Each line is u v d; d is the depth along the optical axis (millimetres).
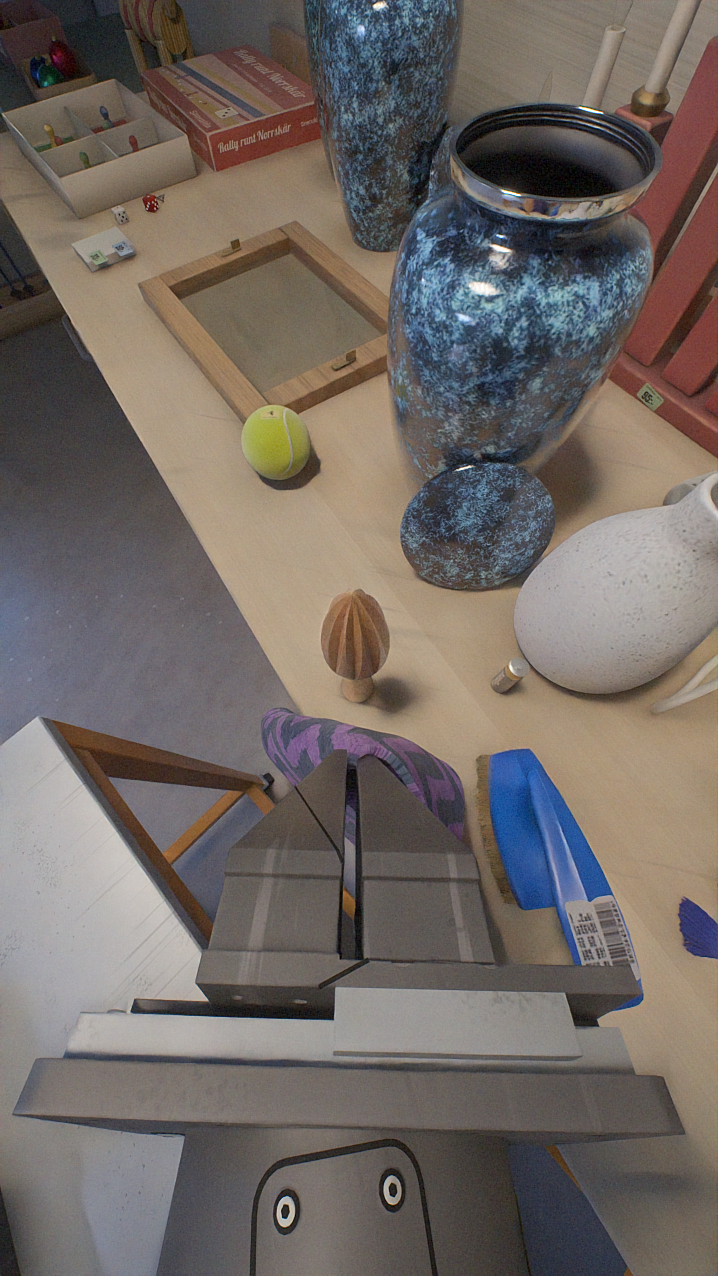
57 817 316
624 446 436
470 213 208
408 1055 68
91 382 1777
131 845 312
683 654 259
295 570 391
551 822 237
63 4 1415
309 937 81
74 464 1608
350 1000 71
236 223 614
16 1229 234
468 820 308
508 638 360
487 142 223
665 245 389
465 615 369
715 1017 262
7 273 1897
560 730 331
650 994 267
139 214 631
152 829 1121
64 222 629
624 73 429
